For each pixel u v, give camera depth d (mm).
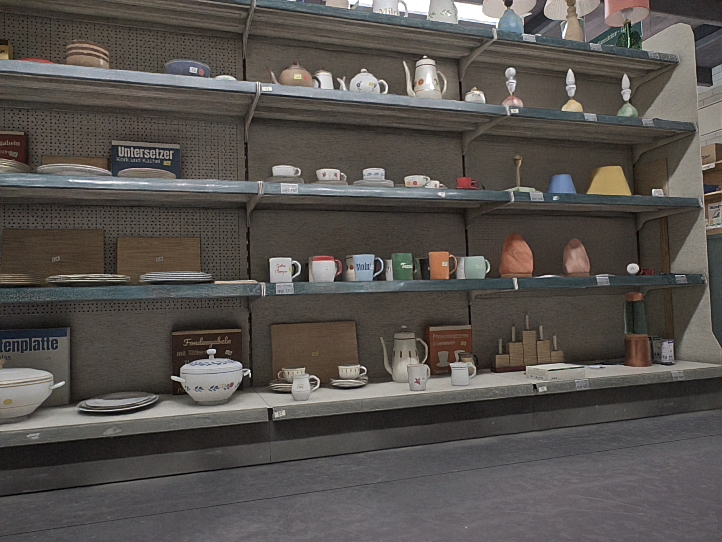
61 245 2033
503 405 2088
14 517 1412
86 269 2038
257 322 2264
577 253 2459
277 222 2312
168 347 2152
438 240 2539
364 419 1915
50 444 1614
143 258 2112
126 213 2131
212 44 2268
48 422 1663
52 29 2085
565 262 2500
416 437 1972
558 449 1873
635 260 2888
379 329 2427
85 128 2102
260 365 2258
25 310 2007
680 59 2650
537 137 2728
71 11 2096
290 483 1609
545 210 2725
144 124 2169
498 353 2605
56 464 1616
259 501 1471
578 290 2766
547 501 1406
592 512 1326
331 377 2185
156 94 1959
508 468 1685
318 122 2386
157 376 2134
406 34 2313
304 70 2066
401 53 2527
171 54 2215
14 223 2082
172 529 1304
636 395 2285
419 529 1260
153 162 2100
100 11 2058
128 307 2115
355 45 2449
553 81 2788
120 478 1667
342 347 2331
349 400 1882
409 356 2224
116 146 2059
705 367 2391
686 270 2637
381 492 1510
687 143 2621
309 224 2354
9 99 2023
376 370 2412
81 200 2080
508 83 2394
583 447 1888
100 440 1656
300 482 1615
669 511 1318
